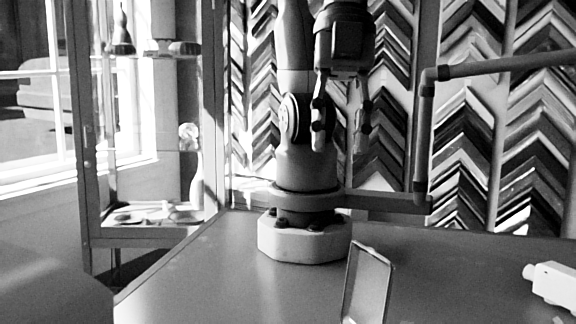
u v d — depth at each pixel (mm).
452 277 749
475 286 722
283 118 799
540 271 679
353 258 588
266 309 654
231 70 2565
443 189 2121
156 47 2143
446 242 882
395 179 2223
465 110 2029
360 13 577
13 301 151
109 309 171
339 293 698
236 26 2518
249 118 2590
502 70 717
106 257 2547
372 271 561
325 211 812
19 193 2099
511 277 751
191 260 801
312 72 803
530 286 723
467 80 2022
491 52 1960
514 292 705
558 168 1891
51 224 2267
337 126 2323
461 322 627
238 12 2497
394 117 2182
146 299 678
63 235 2325
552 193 1916
